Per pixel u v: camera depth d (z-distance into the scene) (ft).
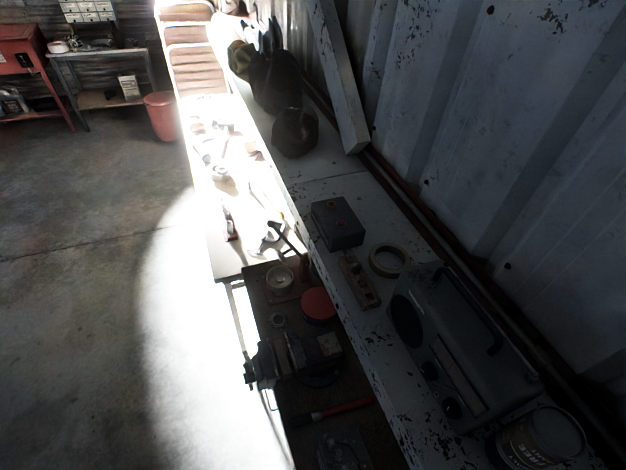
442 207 2.775
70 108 12.297
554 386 2.128
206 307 6.871
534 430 1.457
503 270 2.309
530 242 2.059
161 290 7.111
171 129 10.822
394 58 2.939
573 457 1.383
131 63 11.951
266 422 5.439
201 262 7.683
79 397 5.582
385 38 3.109
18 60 9.368
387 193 3.440
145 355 6.123
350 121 3.463
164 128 10.720
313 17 3.755
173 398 5.633
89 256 7.667
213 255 4.564
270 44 5.175
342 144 4.047
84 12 10.309
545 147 1.871
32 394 5.584
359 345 2.334
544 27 1.703
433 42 2.455
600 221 1.672
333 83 3.647
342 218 2.849
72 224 8.349
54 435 5.188
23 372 5.824
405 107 2.949
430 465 1.796
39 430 5.227
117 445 5.132
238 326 5.527
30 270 7.327
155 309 6.789
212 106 7.596
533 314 2.156
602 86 1.597
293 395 2.957
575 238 1.808
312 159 3.794
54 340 6.248
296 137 3.824
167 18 8.090
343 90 3.456
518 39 1.846
